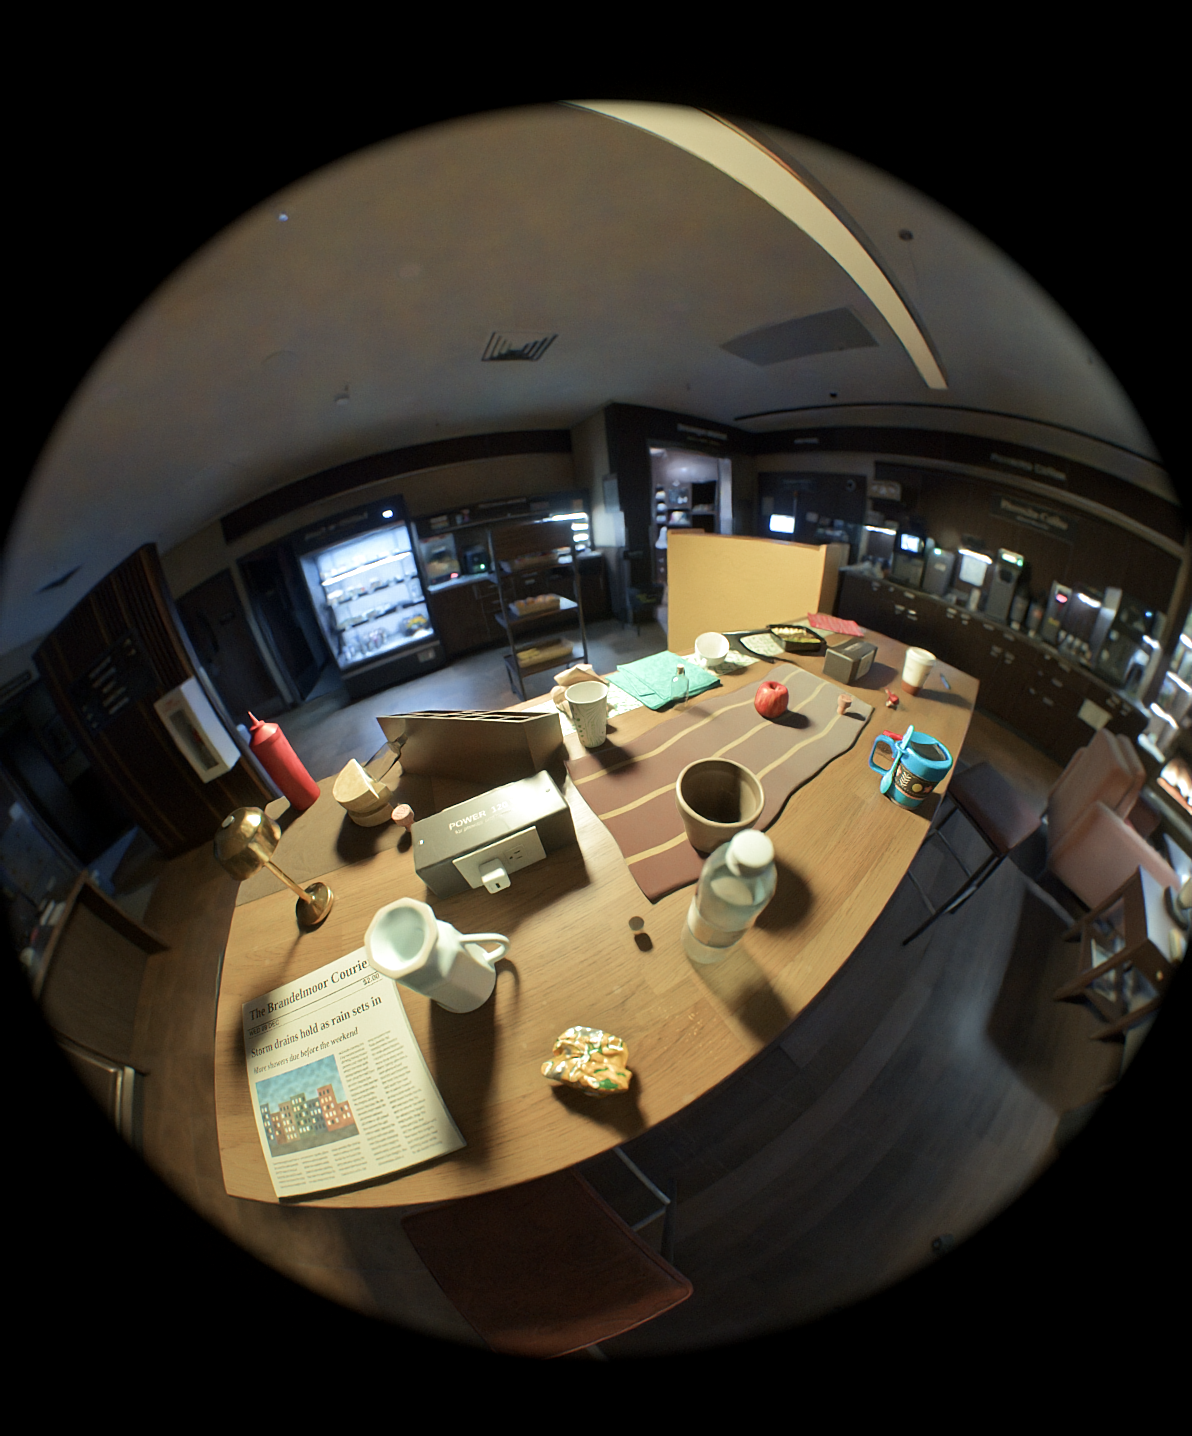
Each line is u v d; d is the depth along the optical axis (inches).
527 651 100.39
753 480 147.09
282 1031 7.48
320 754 92.19
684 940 12.01
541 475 138.58
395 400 60.22
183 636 38.52
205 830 55.94
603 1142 6.15
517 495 139.16
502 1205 6.25
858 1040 24.17
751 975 10.96
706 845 15.47
